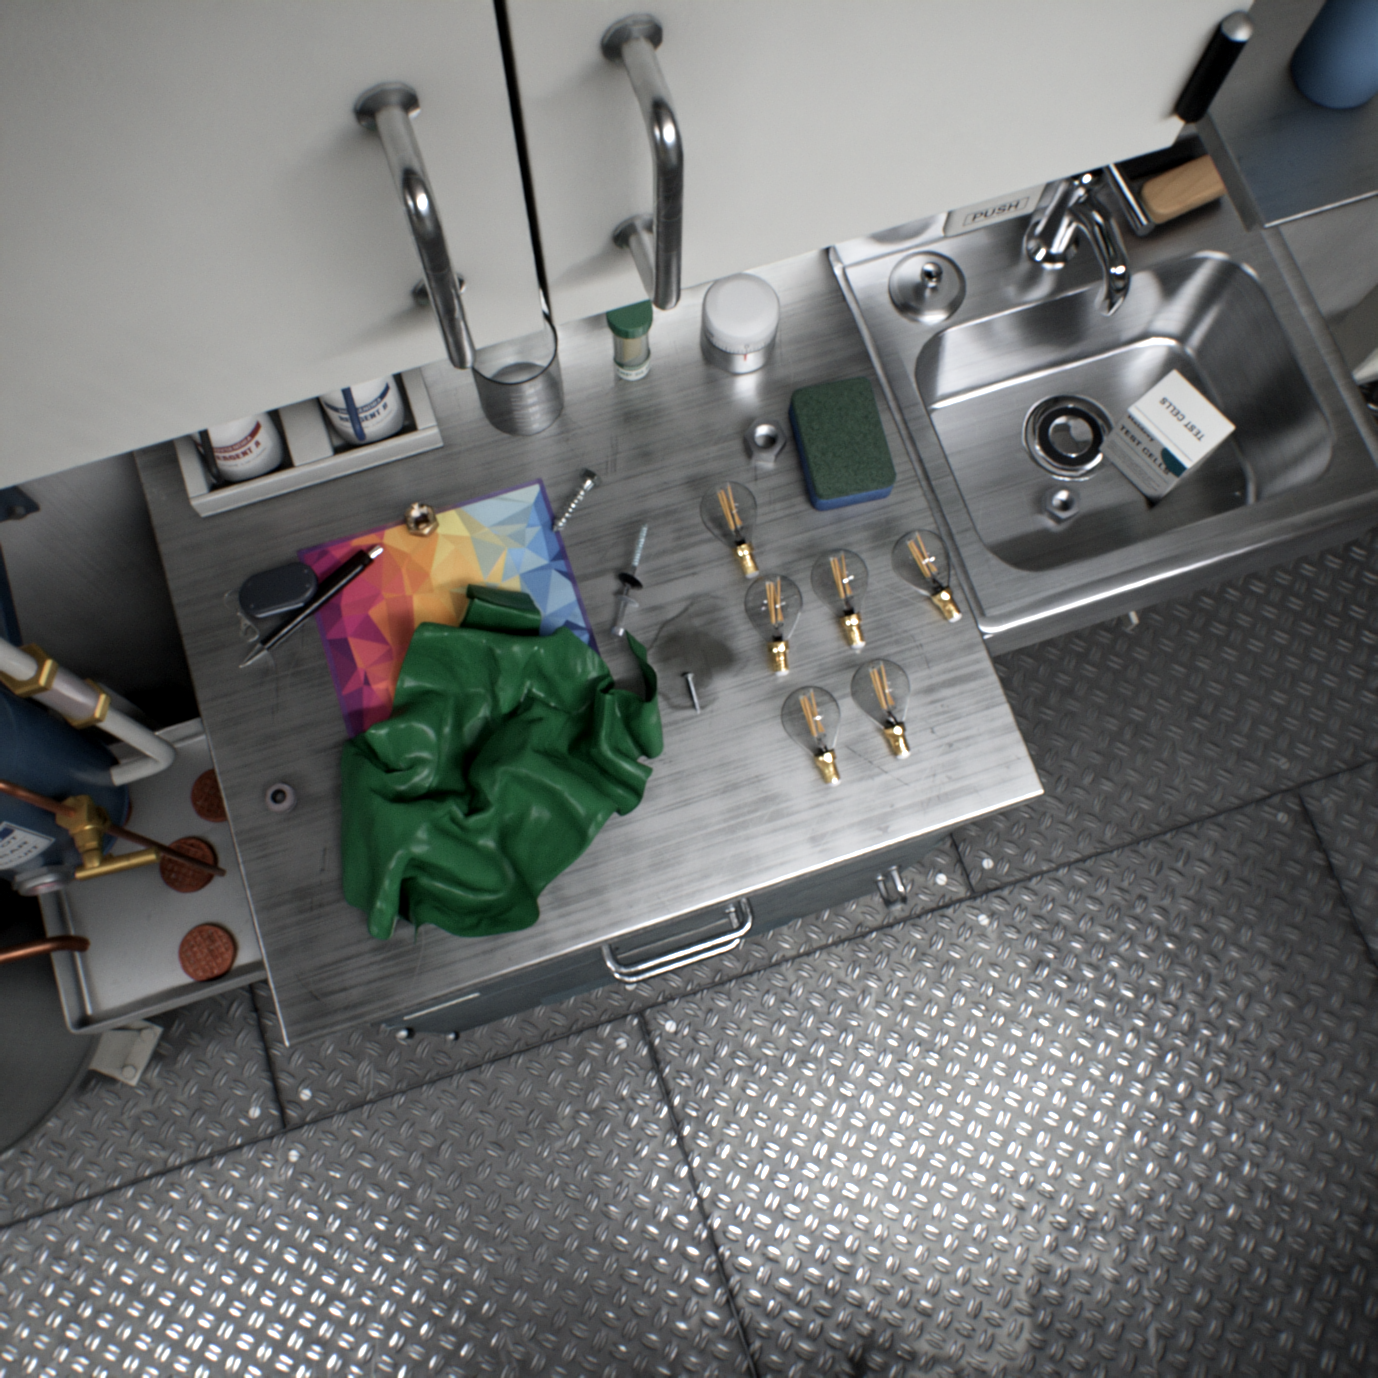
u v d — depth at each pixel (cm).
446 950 101.8
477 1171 183.2
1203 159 120.9
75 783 105.5
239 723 106.0
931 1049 187.6
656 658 107.6
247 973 144.8
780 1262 180.6
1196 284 126.3
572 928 102.3
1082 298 123.0
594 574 109.3
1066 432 130.9
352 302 49.4
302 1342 177.7
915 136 51.0
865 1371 177.4
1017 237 122.6
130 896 146.7
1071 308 124.0
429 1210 181.9
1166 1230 182.1
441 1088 185.8
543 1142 184.1
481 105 41.9
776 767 105.5
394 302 50.2
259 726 106.0
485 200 46.3
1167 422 122.3
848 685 107.2
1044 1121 185.4
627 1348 177.9
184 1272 179.7
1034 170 56.1
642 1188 182.8
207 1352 177.3
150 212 41.6
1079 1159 184.2
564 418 112.7
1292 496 116.6
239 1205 181.8
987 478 130.0
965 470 130.2
